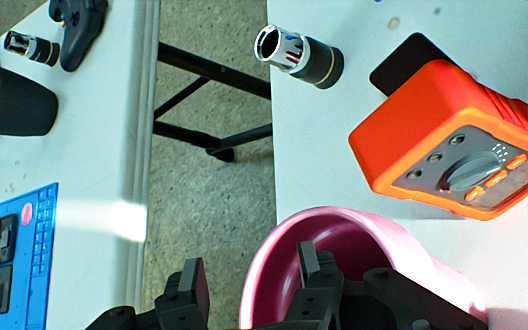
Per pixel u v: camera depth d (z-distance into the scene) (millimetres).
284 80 667
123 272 845
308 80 605
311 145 623
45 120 1024
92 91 968
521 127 399
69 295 906
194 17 1952
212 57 1849
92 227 895
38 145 1071
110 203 872
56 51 1072
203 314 260
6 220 1093
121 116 893
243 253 1605
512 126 388
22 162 1105
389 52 575
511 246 463
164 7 2088
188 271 266
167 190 1889
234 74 1201
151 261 1882
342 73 611
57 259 951
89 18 958
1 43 1284
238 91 1736
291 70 588
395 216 538
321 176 606
